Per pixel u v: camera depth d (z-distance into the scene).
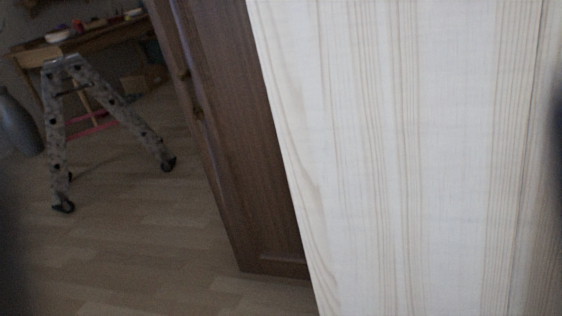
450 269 0.535
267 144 1.009
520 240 0.476
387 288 0.594
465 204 0.474
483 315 0.559
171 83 4.381
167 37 0.926
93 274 1.708
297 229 1.135
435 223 0.503
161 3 0.884
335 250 0.587
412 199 0.495
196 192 2.146
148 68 4.344
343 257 0.590
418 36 0.392
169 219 1.966
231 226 1.207
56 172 2.164
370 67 0.424
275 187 1.078
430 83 0.412
